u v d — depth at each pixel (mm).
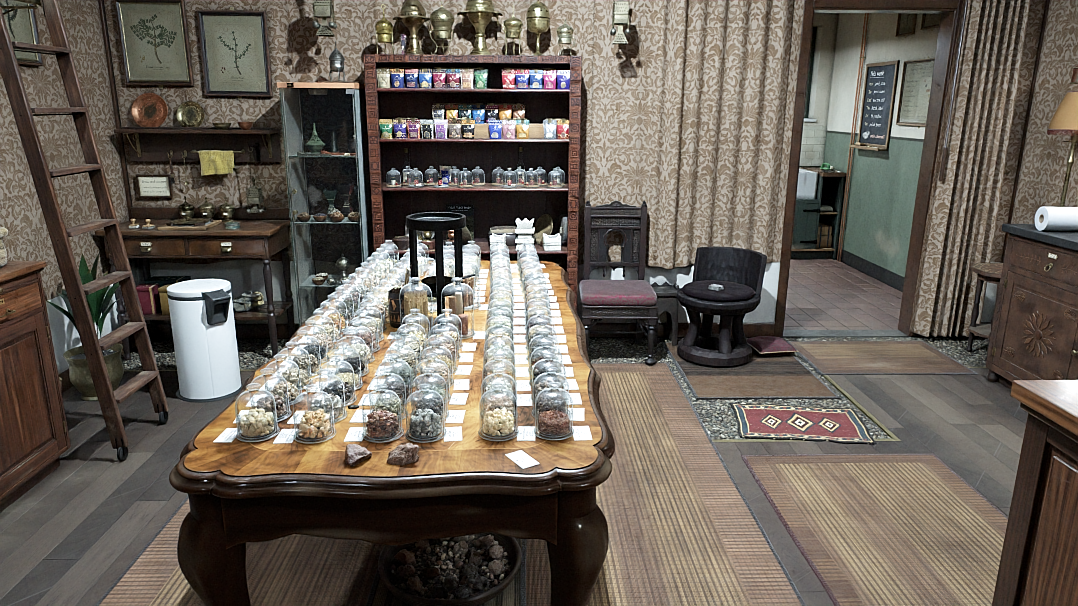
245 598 1696
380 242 4419
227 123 4380
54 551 2572
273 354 4484
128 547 2597
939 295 4836
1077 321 3531
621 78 4491
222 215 4542
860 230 6944
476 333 2487
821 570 2482
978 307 4630
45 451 2995
